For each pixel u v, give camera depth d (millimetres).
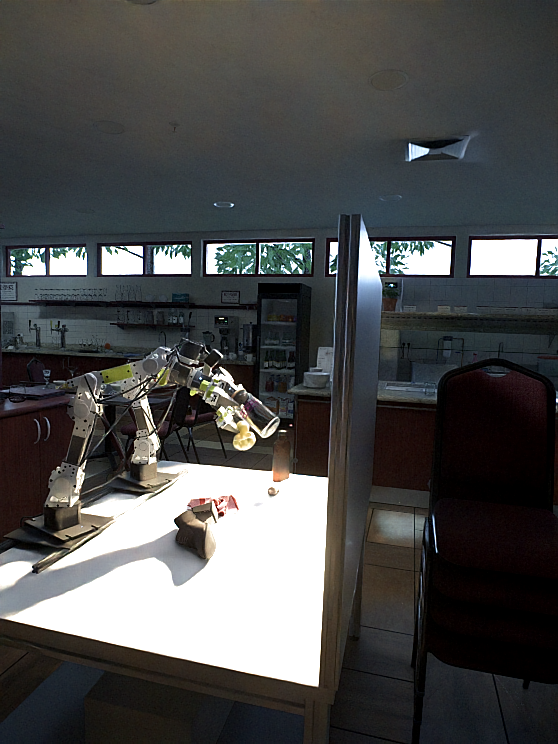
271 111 3126
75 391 4155
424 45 2329
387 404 3622
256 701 898
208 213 6042
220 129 3440
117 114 3229
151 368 1380
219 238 7134
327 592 835
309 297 6679
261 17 2161
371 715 1661
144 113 3206
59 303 7960
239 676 891
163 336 7506
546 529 1351
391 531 3248
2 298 8294
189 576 1228
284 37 2309
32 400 2703
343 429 805
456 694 1768
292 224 6529
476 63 2465
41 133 3582
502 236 6162
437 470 1697
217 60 2533
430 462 3570
